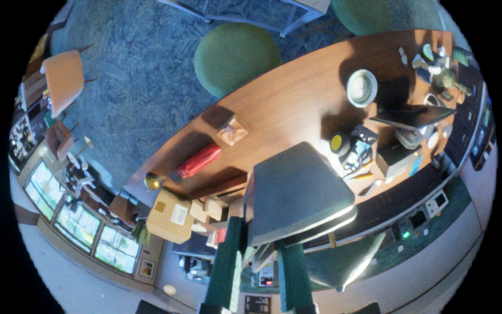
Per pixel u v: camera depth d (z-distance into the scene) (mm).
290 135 373
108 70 807
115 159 1773
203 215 569
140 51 780
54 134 728
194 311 1759
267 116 338
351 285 1150
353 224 1419
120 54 734
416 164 410
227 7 629
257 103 316
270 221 76
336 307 994
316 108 315
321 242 1483
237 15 683
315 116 330
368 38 169
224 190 478
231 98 309
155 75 976
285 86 285
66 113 933
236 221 99
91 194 2182
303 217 66
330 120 333
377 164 406
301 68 253
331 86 272
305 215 67
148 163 469
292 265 64
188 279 2550
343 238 1380
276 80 277
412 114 175
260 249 95
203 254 2322
